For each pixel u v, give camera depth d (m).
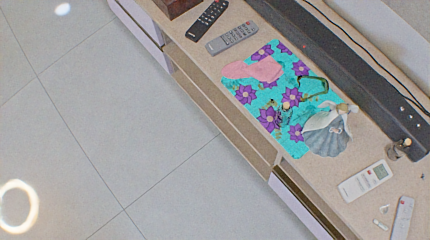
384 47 1.028
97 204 1.431
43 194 1.455
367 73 0.936
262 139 1.199
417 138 0.860
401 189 0.879
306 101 0.984
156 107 1.580
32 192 1.460
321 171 0.911
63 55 1.717
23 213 1.426
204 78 1.294
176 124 1.545
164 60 1.455
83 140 1.540
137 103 1.592
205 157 1.485
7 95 1.652
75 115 1.587
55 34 1.771
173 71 1.552
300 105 0.980
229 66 1.035
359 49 1.040
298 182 1.134
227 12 1.111
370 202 0.873
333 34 0.987
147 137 1.530
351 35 1.060
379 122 0.922
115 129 1.551
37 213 1.424
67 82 1.655
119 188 1.453
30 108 1.615
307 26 1.000
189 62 1.322
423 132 0.865
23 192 1.462
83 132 1.554
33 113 1.604
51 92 1.640
